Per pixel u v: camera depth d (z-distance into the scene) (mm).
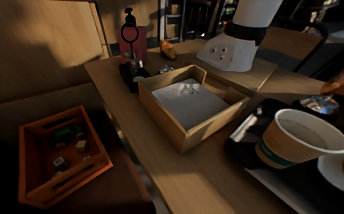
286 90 452
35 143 511
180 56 615
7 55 490
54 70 583
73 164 506
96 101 693
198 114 311
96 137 475
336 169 261
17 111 529
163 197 214
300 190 231
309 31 3575
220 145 287
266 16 395
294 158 216
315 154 196
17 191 458
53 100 573
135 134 297
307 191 231
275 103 380
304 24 775
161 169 245
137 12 2053
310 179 245
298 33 806
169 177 235
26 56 514
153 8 2156
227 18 4177
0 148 528
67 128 549
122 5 1894
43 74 570
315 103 354
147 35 2356
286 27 3380
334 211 216
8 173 570
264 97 419
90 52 620
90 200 441
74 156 528
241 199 218
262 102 370
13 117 534
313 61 2454
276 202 219
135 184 479
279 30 873
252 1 383
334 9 4641
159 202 814
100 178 488
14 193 455
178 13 2555
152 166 248
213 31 2114
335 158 277
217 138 300
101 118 692
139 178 503
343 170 256
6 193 523
